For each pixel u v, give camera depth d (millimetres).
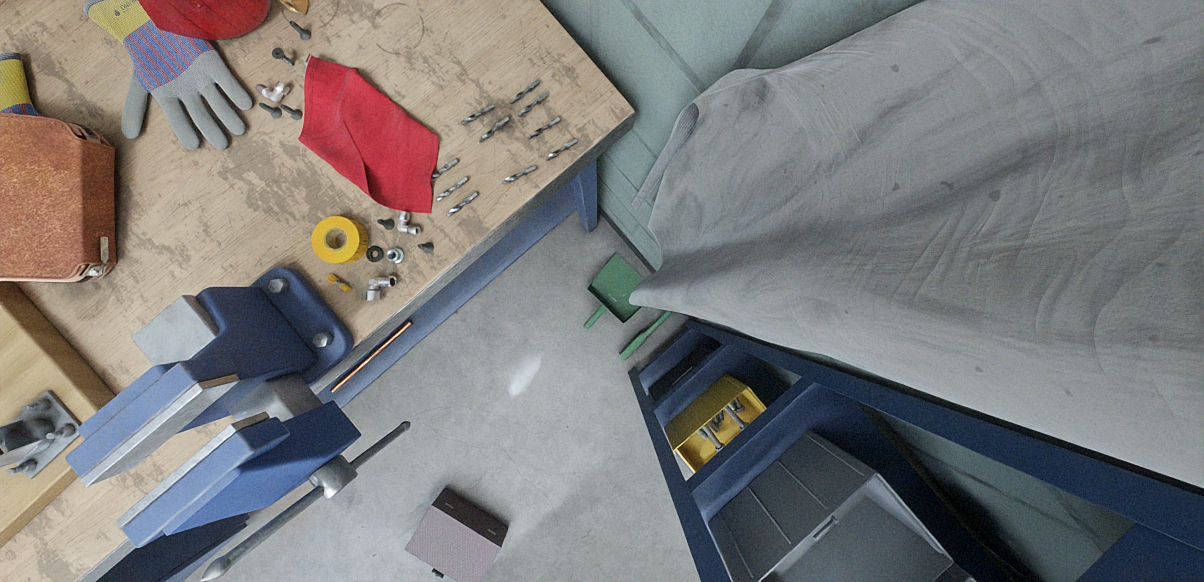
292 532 1269
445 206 418
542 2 473
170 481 258
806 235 231
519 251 1106
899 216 172
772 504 451
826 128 221
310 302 396
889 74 168
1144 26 92
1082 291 96
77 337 407
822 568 470
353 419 1287
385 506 1276
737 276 292
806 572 480
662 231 770
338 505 1274
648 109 439
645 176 624
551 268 1317
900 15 139
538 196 430
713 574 372
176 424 274
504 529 1256
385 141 418
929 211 157
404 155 417
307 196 417
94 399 387
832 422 514
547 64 427
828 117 216
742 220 378
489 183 420
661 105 406
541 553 1277
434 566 1171
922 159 163
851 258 184
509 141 422
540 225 1110
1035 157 119
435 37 426
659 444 686
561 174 425
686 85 341
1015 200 124
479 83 425
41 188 369
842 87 195
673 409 848
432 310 1095
